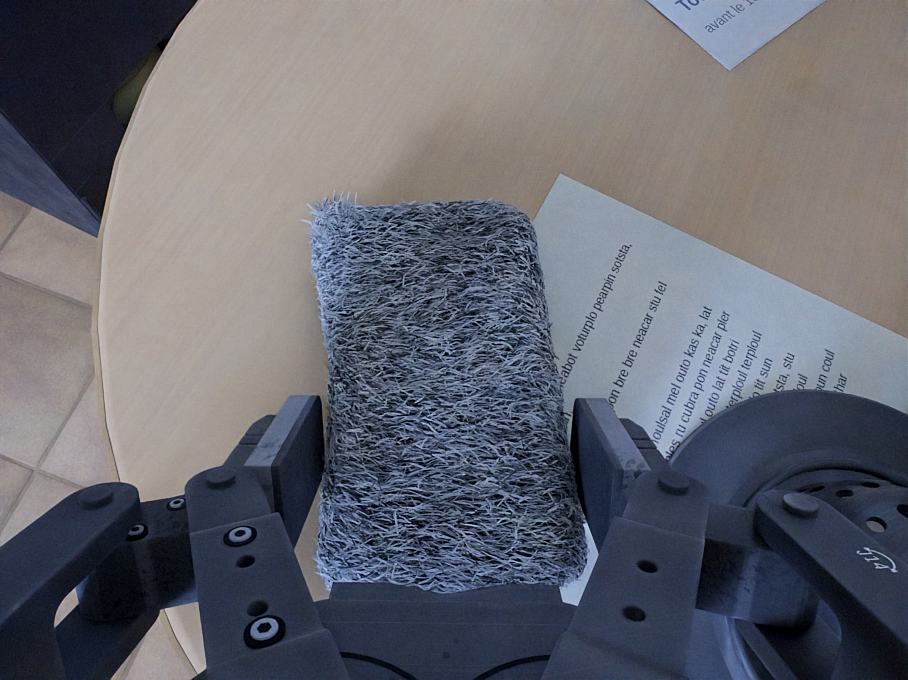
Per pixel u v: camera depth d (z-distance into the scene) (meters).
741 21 0.219
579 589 0.149
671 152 0.197
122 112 0.877
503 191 0.188
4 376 0.930
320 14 0.208
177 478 0.152
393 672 0.066
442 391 0.139
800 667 0.089
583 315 0.175
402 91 0.199
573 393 0.166
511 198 0.187
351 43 0.205
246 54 0.200
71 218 0.965
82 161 0.825
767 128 0.203
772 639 0.095
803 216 0.192
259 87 0.196
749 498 0.153
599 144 0.196
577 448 0.140
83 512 0.093
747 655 0.140
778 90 0.209
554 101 0.201
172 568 0.098
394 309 0.145
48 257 1.002
